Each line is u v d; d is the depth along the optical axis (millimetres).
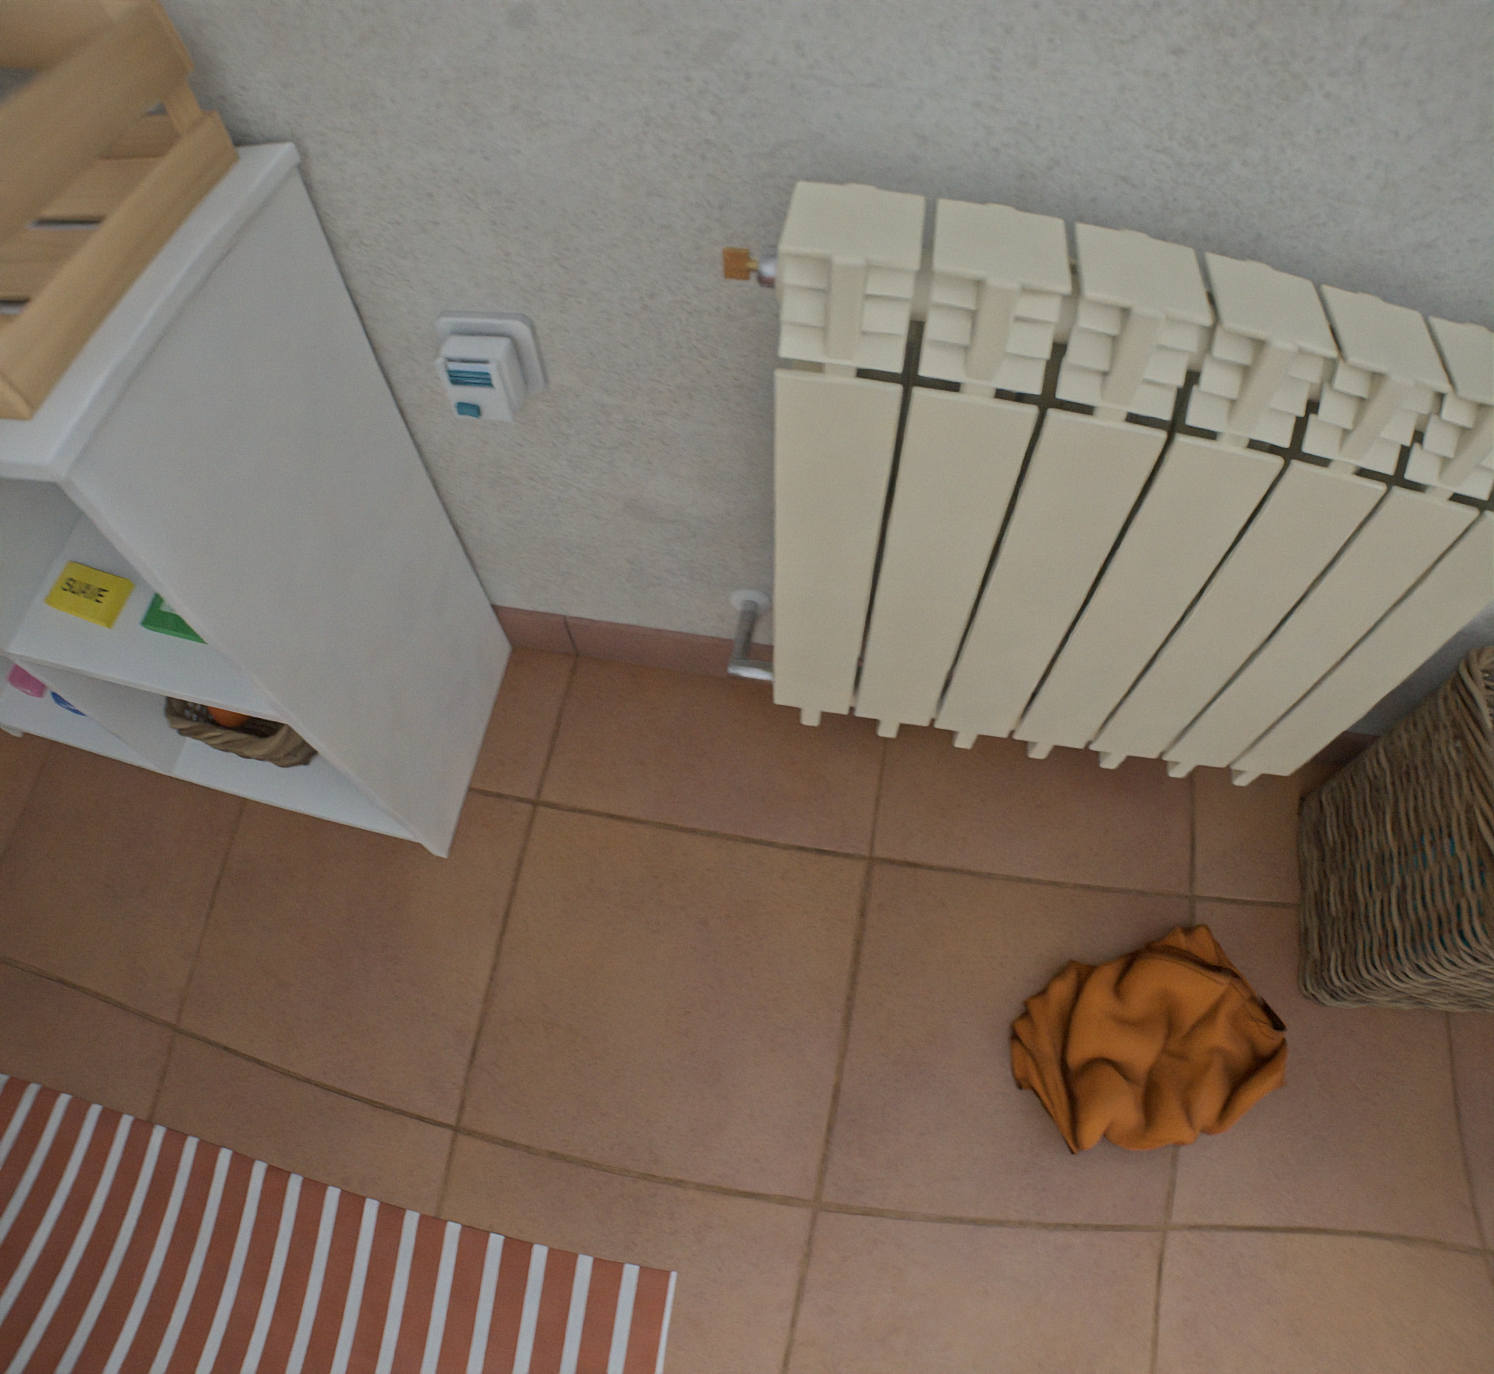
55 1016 914
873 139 490
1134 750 863
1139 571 612
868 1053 929
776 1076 919
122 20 395
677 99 484
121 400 428
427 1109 893
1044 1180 853
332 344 641
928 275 466
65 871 1006
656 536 911
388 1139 873
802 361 603
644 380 715
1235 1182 834
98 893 994
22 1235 795
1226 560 584
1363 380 432
